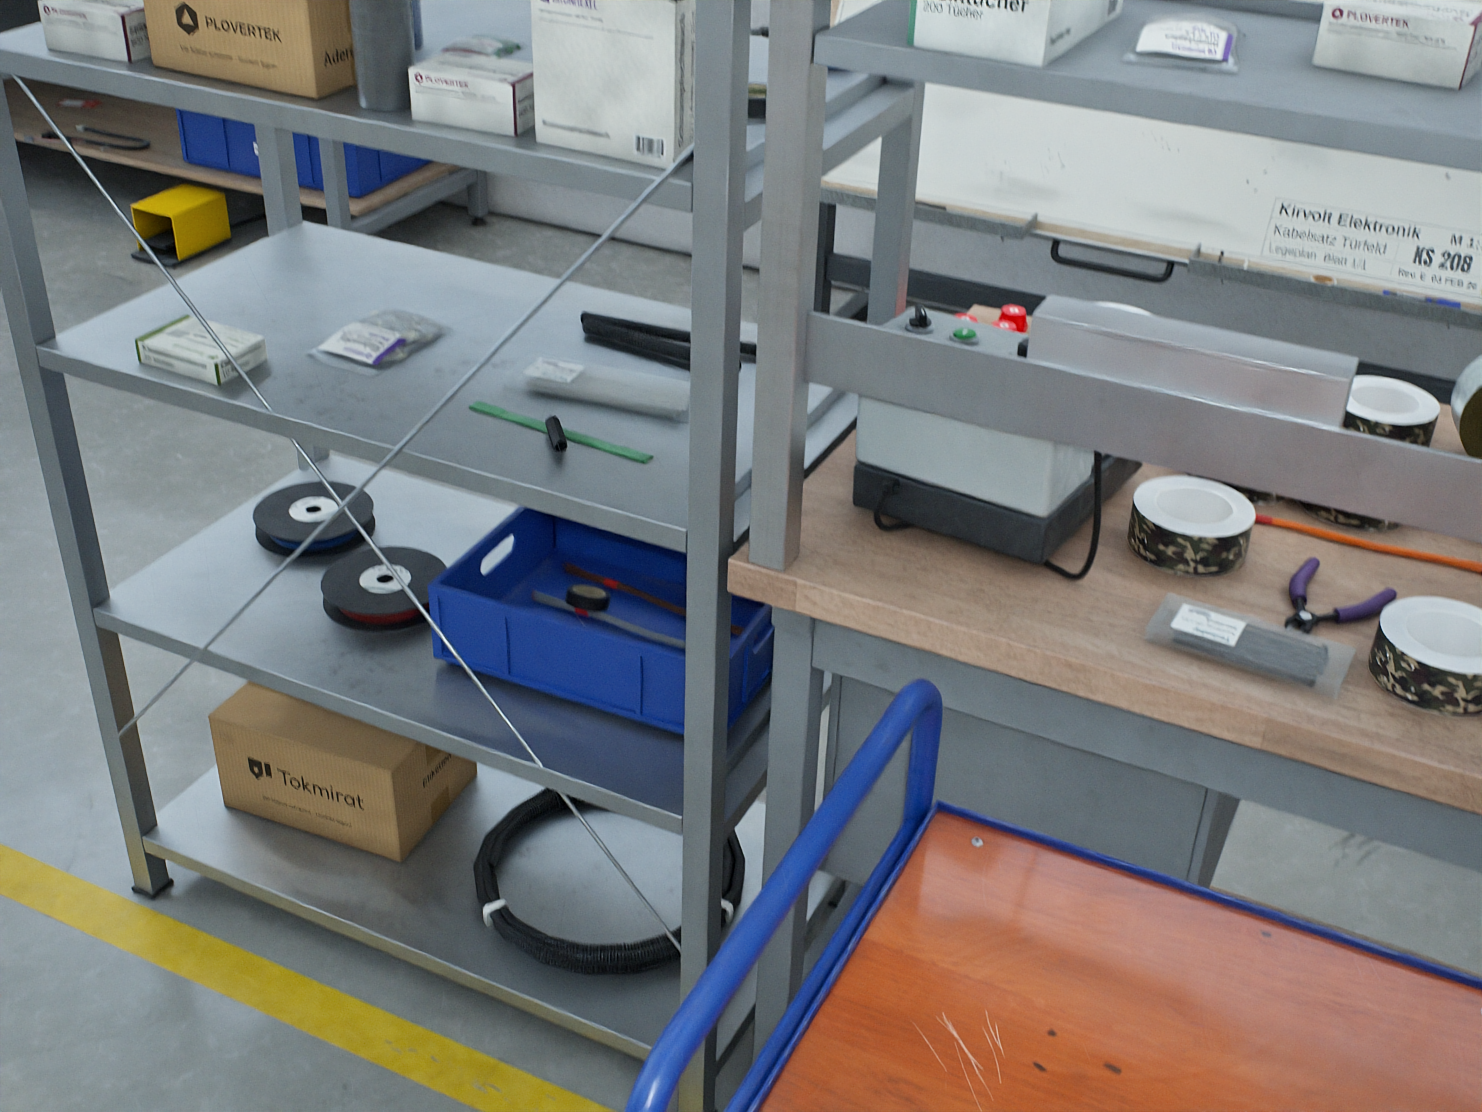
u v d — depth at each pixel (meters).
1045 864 1.416
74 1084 2.141
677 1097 2.154
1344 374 1.315
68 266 4.482
